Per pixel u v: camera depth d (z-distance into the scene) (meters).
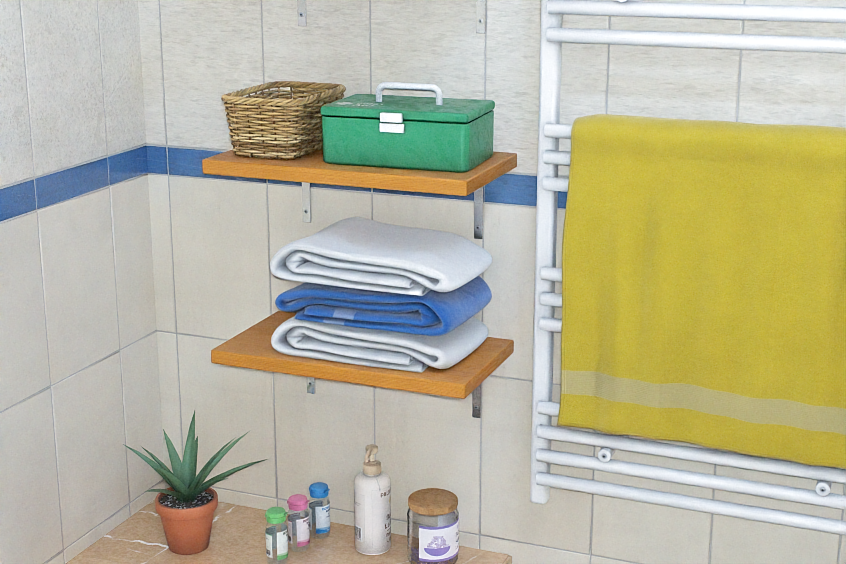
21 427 2.258
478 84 2.240
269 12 2.350
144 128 2.501
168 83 2.461
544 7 2.088
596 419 2.205
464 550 2.455
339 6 2.298
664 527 2.315
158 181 2.522
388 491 2.418
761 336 2.062
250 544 2.479
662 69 2.121
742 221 2.037
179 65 2.443
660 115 2.140
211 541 2.491
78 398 2.397
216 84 2.424
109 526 2.529
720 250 2.053
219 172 2.188
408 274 2.129
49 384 2.316
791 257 2.020
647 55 2.124
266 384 2.546
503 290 2.316
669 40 2.017
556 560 2.409
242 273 2.504
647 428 2.172
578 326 2.176
